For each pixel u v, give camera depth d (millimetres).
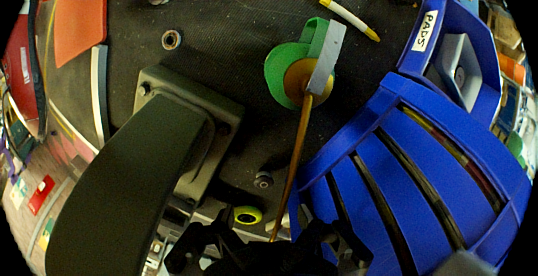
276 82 165
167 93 194
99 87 216
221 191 373
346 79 239
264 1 184
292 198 282
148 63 222
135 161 122
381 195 171
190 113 201
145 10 175
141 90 187
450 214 76
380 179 167
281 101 179
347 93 251
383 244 117
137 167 120
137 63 220
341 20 193
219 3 183
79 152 1395
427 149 126
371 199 164
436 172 105
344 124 281
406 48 197
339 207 217
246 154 315
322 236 123
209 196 386
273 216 428
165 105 187
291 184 133
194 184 291
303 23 199
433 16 126
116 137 123
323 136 294
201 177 280
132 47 204
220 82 245
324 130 287
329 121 278
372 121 225
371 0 169
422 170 122
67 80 210
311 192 263
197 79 241
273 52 198
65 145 1352
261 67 234
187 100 207
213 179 352
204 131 222
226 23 200
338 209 213
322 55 113
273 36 210
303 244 95
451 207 73
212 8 187
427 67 193
